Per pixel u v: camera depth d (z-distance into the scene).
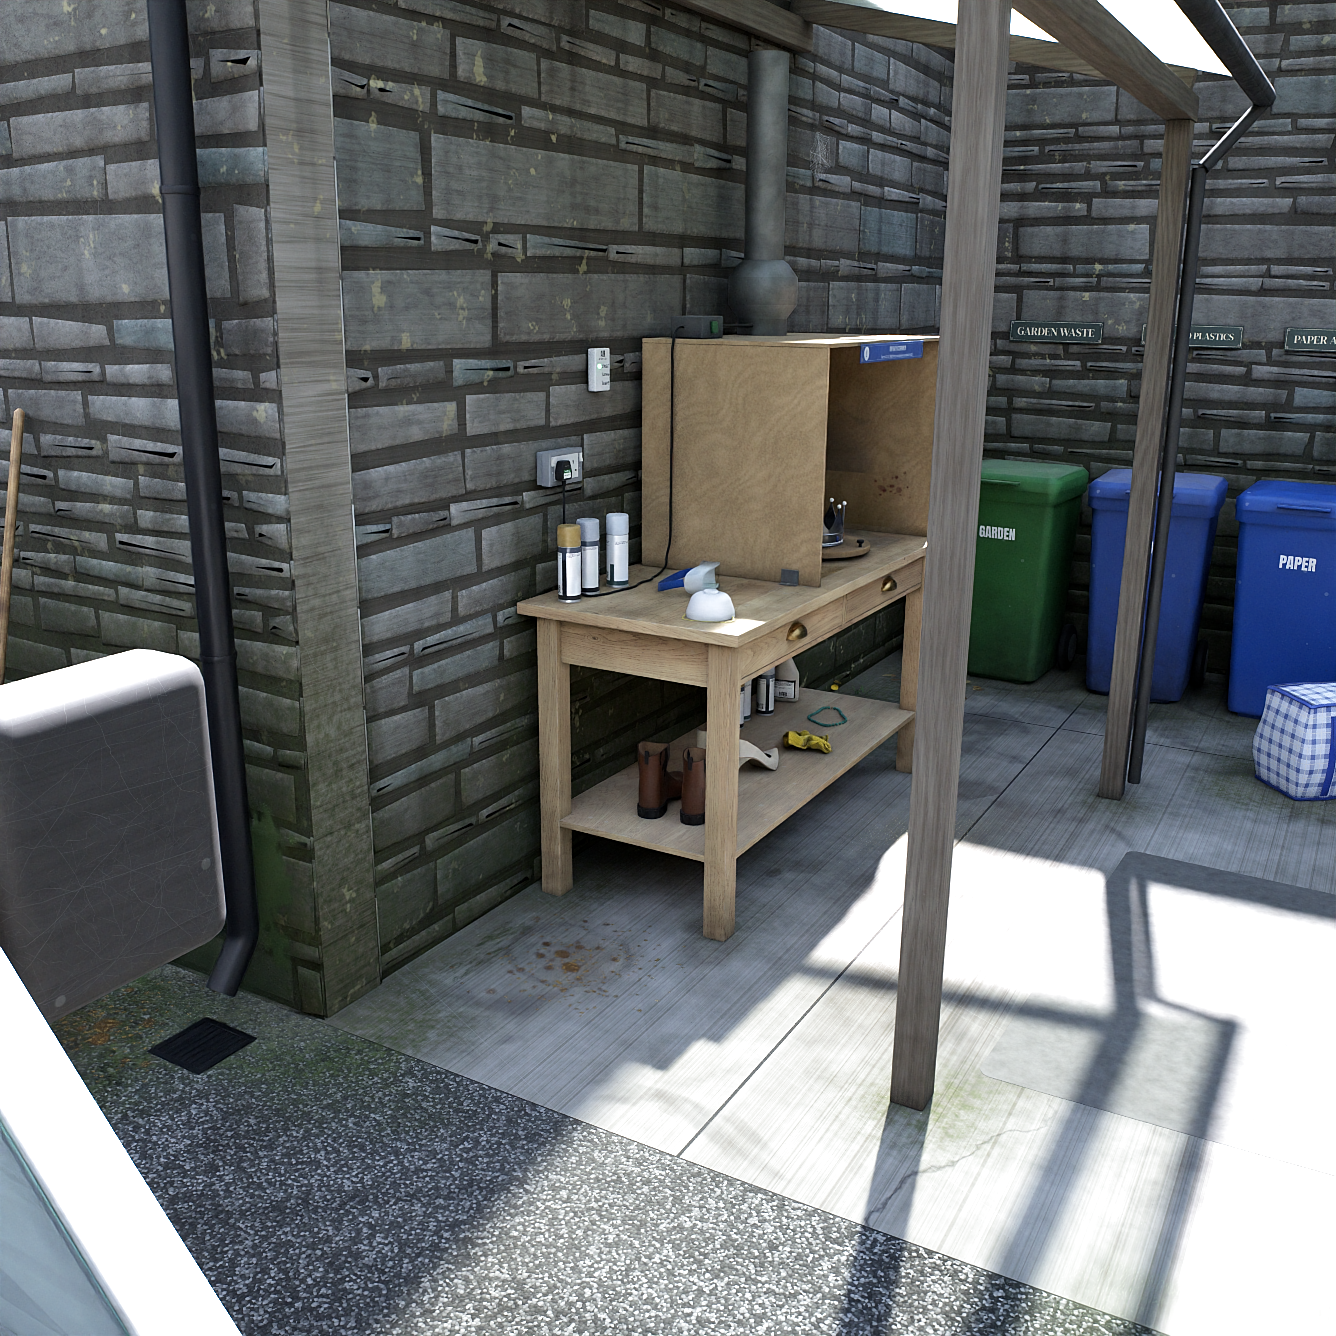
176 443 2.627
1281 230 5.005
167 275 2.521
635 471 3.638
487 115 2.863
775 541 3.441
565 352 3.269
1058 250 5.443
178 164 2.319
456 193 2.812
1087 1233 2.183
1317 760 4.052
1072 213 5.383
